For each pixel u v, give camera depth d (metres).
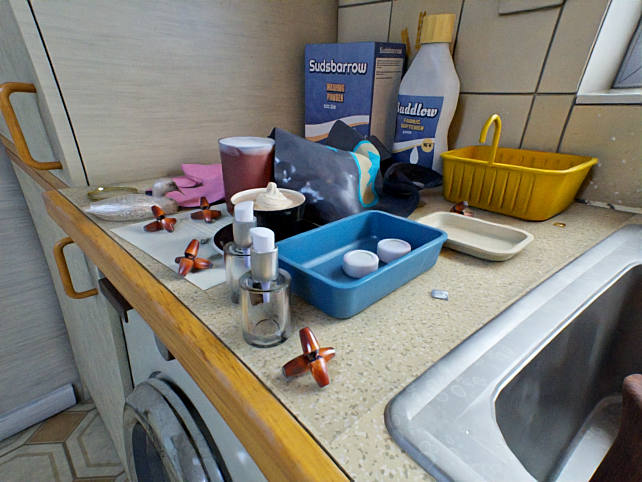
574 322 0.352
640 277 0.454
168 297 0.359
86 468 1.218
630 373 0.494
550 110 0.631
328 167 0.503
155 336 0.514
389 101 0.771
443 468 0.212
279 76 0.837
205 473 0.493
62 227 0.582
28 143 0.824
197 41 0.710
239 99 0.791
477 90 0.701
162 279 0.389
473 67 0.697
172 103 0.710
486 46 0.676
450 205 0.621
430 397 0.254
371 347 0.299
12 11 0.567
